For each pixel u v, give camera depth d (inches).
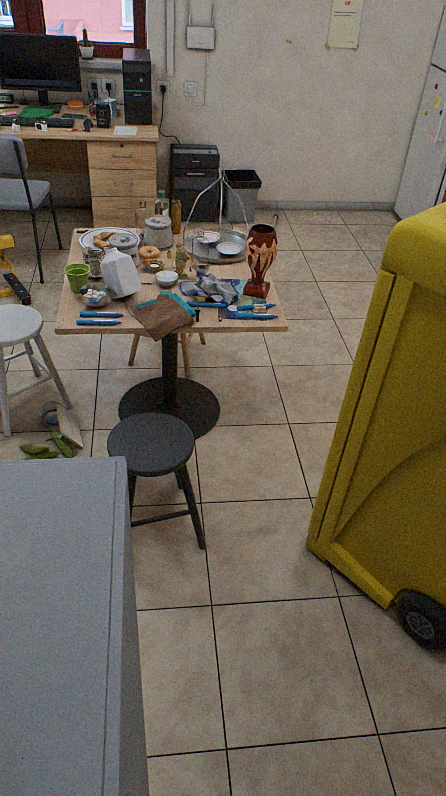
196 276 89.63
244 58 156.30
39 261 138.35
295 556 85.54
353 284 149.80
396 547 73.59
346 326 134.27
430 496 65.81
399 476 68.11
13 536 23.25
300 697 70.23
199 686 70.52
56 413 106.13
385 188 184.04
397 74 162.93
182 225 171.25
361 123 170.44
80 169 167.70
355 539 79.08
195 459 99.34
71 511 24.36
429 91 160.03
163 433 78.38
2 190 137.30
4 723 18.02
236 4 148.24
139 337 114.95
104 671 19.40
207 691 70.13
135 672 30.84
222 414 108.54
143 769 40.21
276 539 87.66
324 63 159.16
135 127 144.18
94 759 17.40
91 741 17.77
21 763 17.22
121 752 18.24
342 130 171.14
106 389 112.13
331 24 153.24
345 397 67.62
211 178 173.88
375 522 74.60
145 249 93.82
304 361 122.86
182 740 65.86
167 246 95.69
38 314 98.55
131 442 76.73
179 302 82.74
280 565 84.22
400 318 57.32
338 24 153.42
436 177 158.01
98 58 154.87
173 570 82.57
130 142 139.86
